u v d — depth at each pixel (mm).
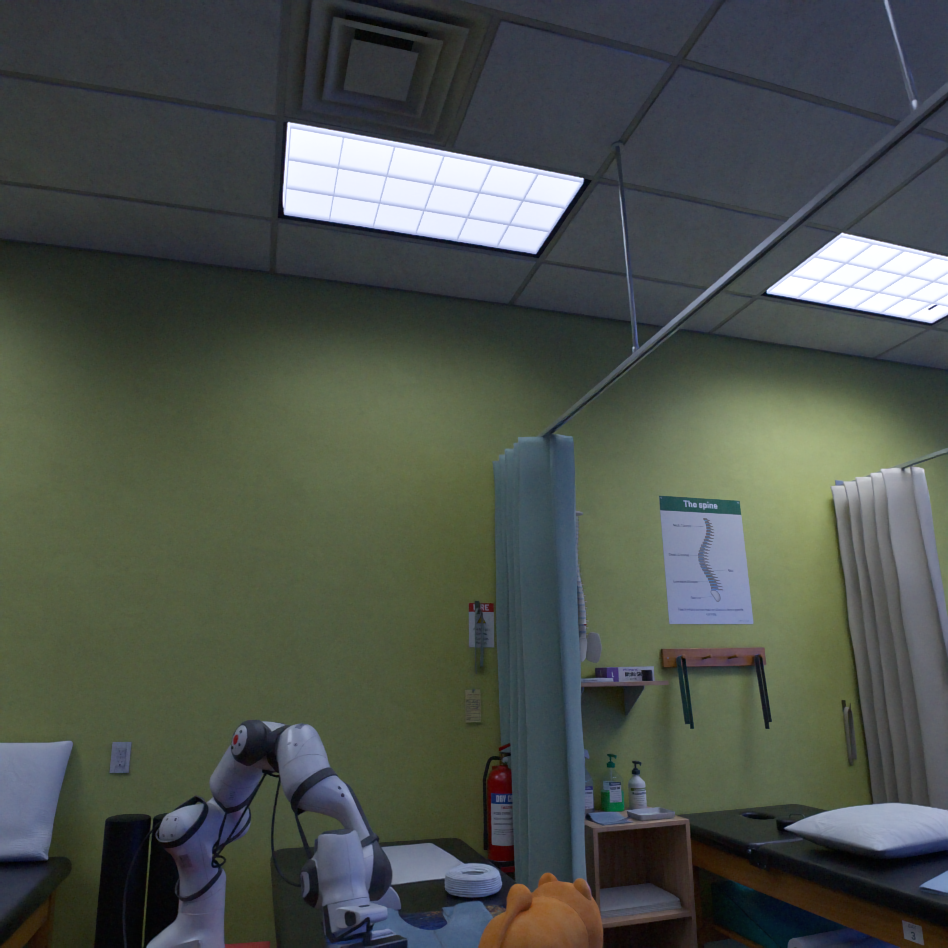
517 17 2098
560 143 2613
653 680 3282
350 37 2212
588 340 3872
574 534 2998
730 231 3145
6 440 2908
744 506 3864
